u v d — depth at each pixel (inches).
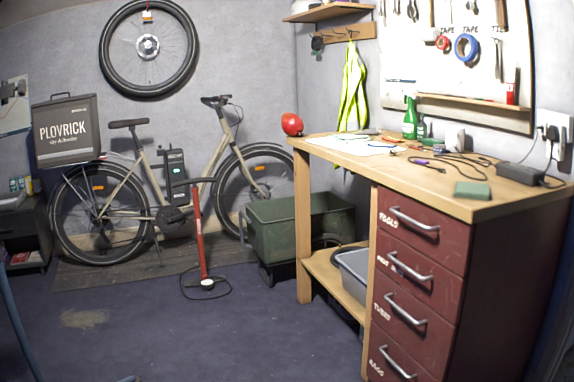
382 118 84.11
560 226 43.57
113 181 111.51
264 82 120.08
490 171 48.53
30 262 94.56
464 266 37.67
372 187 53.55
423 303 44.93
